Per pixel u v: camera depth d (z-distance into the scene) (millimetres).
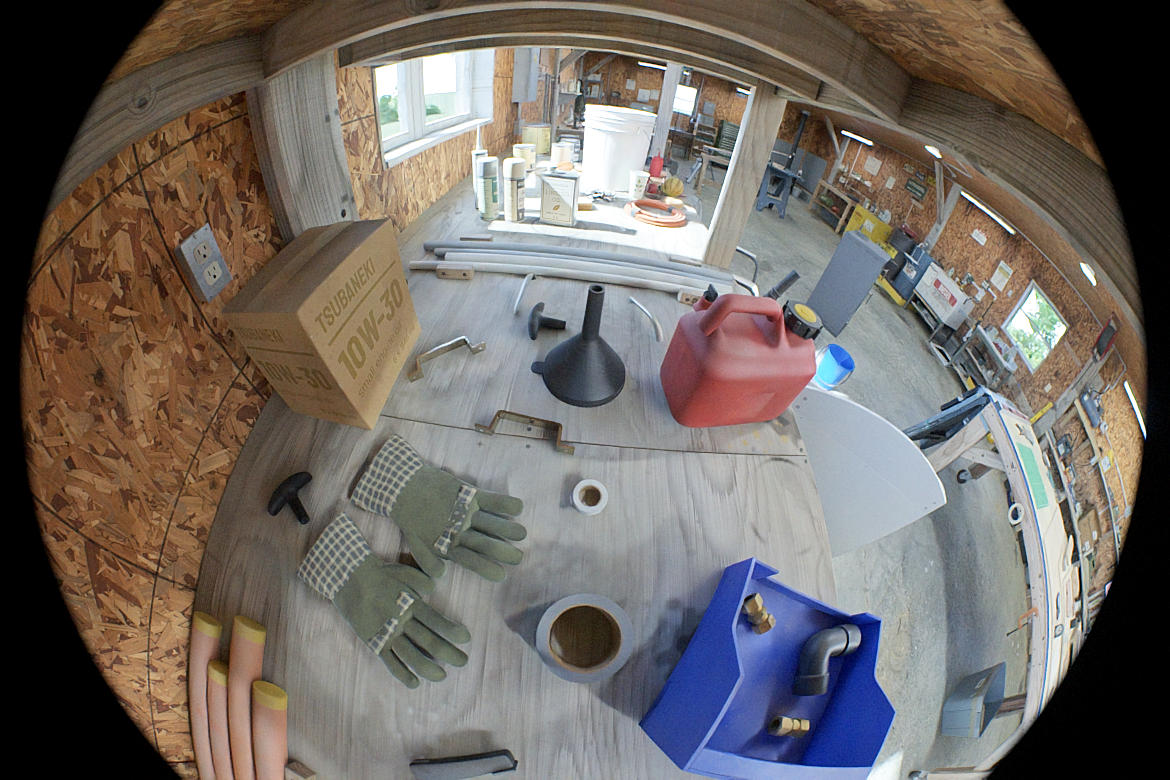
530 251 785
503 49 1143
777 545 383
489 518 362
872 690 155
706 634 278
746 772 104
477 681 248
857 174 4627
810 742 162
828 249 4310
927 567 1088
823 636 249
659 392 547
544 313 648
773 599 319
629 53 463
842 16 108
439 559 325
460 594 315
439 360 542
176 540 170
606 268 744
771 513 416
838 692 201
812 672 218
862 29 108
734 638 226
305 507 337
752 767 107
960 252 2496
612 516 403
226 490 305
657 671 274
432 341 570
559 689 255
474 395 504
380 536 341
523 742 203
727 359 389
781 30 160
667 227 1023
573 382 495
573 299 688
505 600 320
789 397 454
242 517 290
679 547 381
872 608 1004
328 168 424
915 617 887
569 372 495
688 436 495
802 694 203
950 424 1327
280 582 256
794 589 305
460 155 1144
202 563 209
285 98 235
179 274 192
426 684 232
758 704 223
